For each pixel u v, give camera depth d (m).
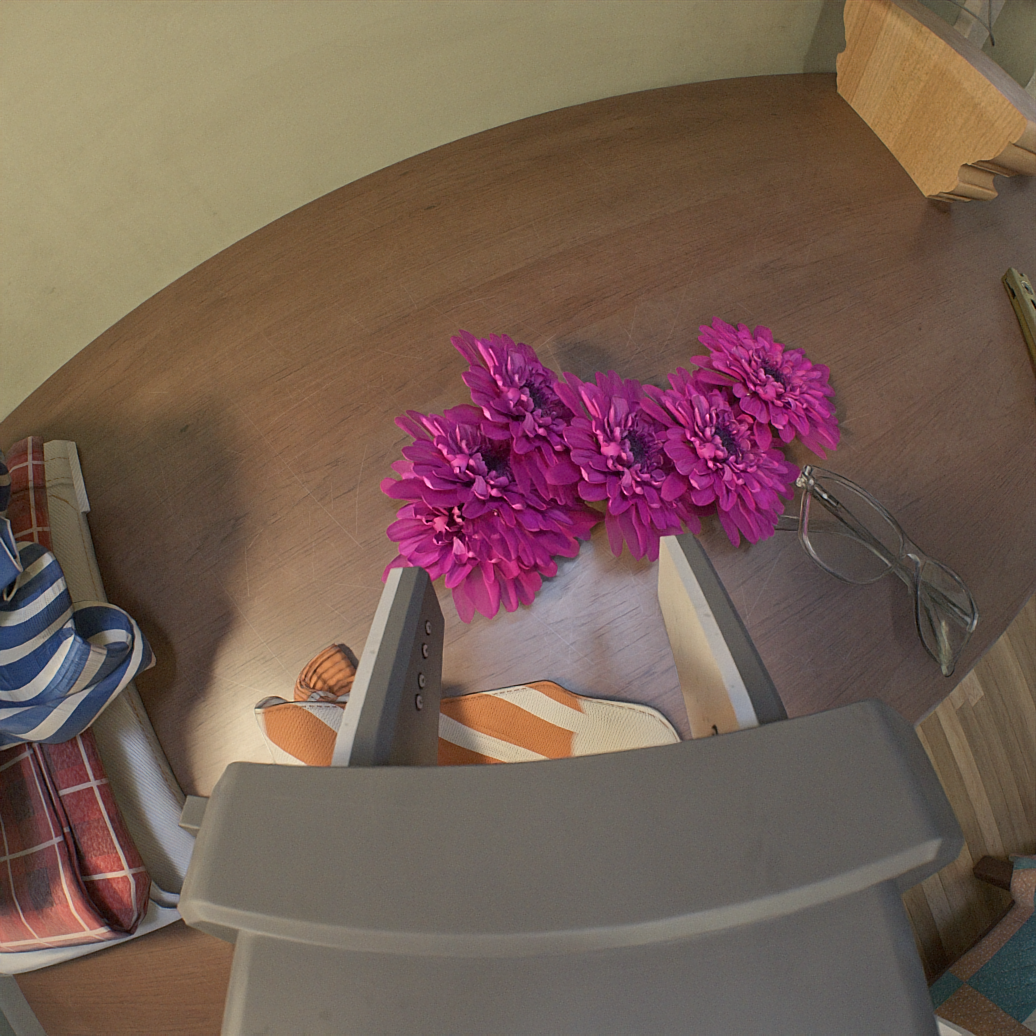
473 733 0.205
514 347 0.234
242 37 0.192
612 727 0.201
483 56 0.283
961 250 0.279
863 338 0.256
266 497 0.244
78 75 0.149
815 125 0.322
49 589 0.148
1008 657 0.954
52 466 0.240
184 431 0.259
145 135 0.212
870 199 0.293
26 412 0.277
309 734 0.165
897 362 0.251
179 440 0.257
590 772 0.057
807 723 0.056
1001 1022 0.344
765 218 0.285
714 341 0.243
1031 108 0.172
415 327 0.268
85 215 0.229
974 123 0.211
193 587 0.233
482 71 0.295
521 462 0.210
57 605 0.150
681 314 0.263
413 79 0.279
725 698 0.076
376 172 0.312
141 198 0.248
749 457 0.216
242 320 0.279
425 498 0.169
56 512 0.230
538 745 0.202
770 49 0.346
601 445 0.199
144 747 0.200
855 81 0.313
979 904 0.758
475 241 0.284
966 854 0.815
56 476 0.239
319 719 0.170
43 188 0.191
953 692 0.948
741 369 0.227
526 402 0.193
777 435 0.240
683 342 0.257
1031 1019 0.298
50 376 0.285
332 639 0.223
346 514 0.239
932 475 0.230
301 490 0.244
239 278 0.290
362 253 0.287
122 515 0.246
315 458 0.248
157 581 0.234
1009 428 0.236
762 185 0.295
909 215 0.289
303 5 0.192
